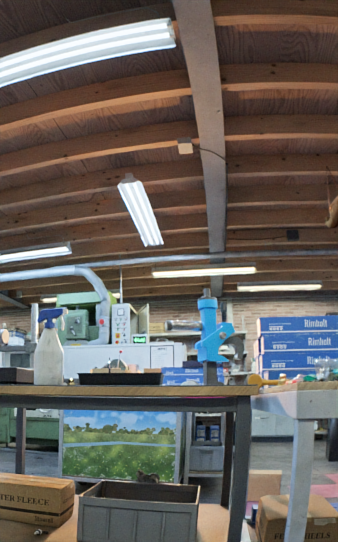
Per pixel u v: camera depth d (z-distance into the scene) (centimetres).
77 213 430.6
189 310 732.8
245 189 351.9
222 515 150.4
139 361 489.2
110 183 353.6
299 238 424.4
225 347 660.6
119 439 287.4
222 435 375.9
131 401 114.8
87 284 735.7
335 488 254.0
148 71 218.8
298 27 145.4
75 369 524.1
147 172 338.8
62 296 589.9
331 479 286.4
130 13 165.3
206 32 155.0
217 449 288.8
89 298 571.7
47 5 168.9
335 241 401.8
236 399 101.9
